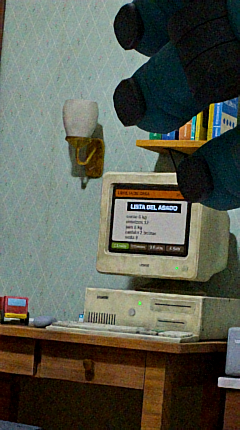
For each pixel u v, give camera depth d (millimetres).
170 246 3523
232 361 3443
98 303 3596
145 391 3346
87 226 4162
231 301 3664
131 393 4061
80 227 4174
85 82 4188
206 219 3504
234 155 204
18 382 4118
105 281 4122
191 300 3460
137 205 3583
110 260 3614
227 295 3917
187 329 3462
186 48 202
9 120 4325
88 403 4134
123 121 217
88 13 4194
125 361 3380
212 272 3591
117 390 4085
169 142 3802
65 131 4029
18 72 4316
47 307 4222
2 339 3568
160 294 3506
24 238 4276
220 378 3437
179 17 203
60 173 4219
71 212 4193
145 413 3344
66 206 4203
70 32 4224
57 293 4206
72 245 4186
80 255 4170
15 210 4298
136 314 3538
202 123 3784
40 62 4275
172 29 205
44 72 4266
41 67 4272
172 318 3485
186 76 205
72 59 4215
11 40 4335
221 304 3588
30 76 4292
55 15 4255
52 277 4218
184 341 3319
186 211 3501
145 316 3524
